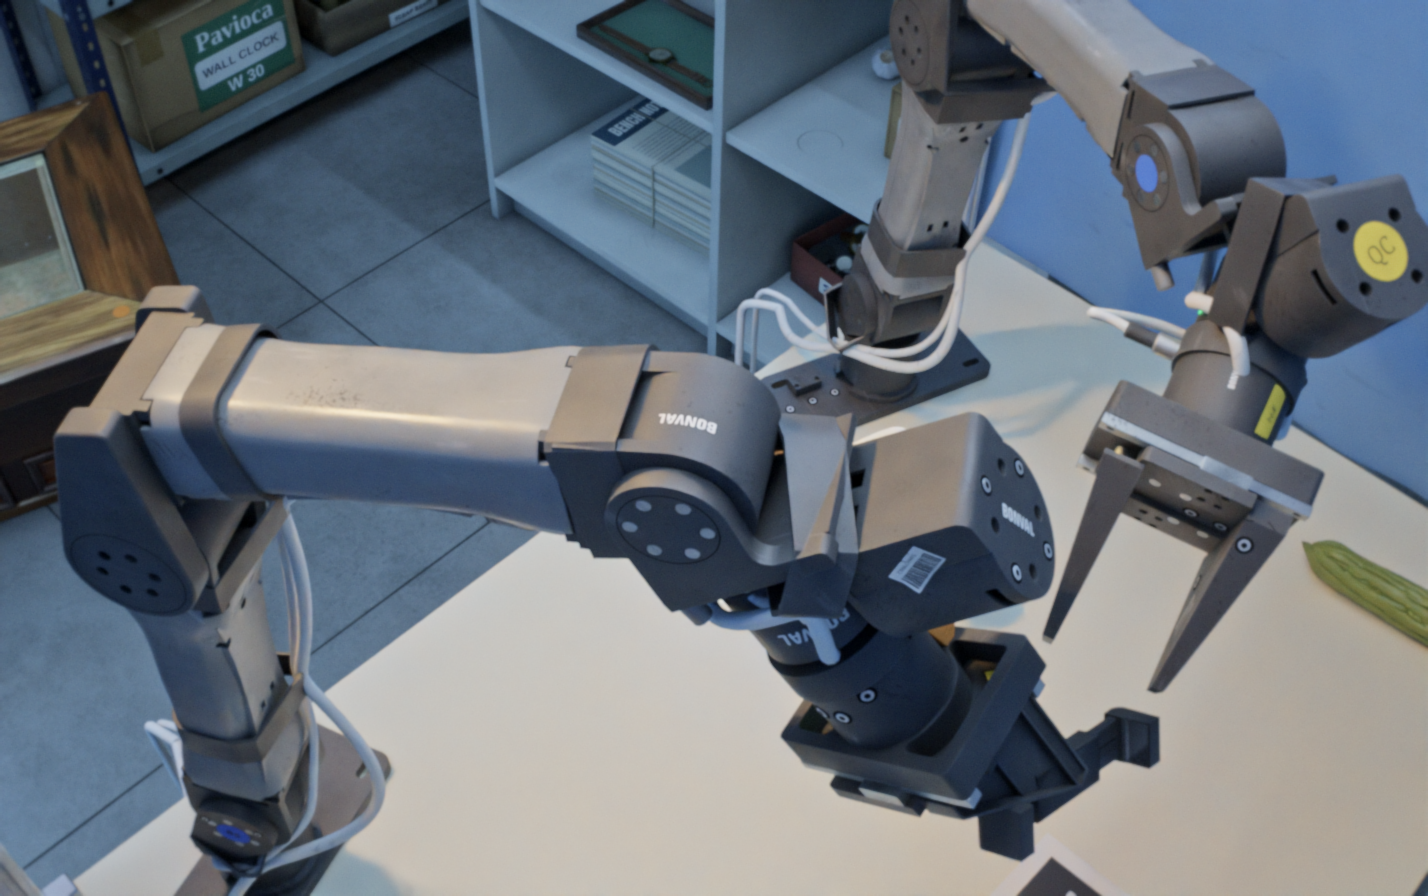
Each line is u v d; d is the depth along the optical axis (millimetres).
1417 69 940
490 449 512
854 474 542
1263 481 621
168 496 572
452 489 532
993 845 621
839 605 519
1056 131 1203
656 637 1036
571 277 2593
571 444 498
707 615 545
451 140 2857
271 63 2697
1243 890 913
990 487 509
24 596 2107
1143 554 1094
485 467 517
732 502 502
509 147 2606
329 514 2226
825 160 2056
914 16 863
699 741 981
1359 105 988
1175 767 973
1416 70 941
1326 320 598
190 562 591
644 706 999
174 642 668
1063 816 948
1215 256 713
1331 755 980
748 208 2259
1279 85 1022
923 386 1191
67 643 2055
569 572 1073
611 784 958
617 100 2762
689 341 2491
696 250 2496
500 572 1071
